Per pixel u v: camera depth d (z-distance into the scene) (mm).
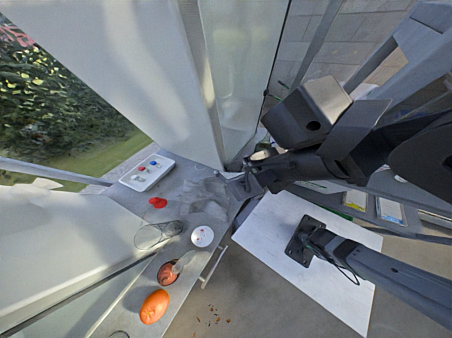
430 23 155
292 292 797
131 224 357
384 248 911
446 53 119
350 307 290
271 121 120
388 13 983
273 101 2093
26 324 127
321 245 258
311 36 1260
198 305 782
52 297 141
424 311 132
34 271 146
